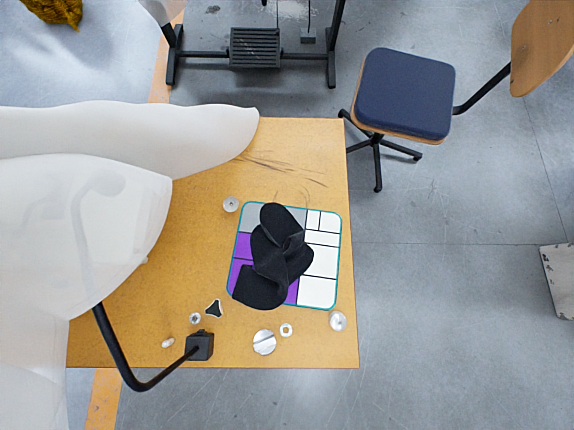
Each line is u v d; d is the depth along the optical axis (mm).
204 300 524
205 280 535
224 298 526
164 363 490
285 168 612
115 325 508
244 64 1541
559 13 686
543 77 682
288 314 519
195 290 529
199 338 468
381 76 1055
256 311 520
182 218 573
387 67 1069
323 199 591
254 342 492
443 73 1065
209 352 469
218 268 543
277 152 624
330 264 545
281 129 643
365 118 1000
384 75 1056
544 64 690
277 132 640
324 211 579
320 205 587
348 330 513
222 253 552
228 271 541
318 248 554
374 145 1398
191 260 547
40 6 1591
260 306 518
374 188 1398
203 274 539
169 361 492
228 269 543
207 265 544
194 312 516
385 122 994
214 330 508
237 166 612
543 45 712
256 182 601
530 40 767
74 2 1657
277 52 1555
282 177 605
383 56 1085
